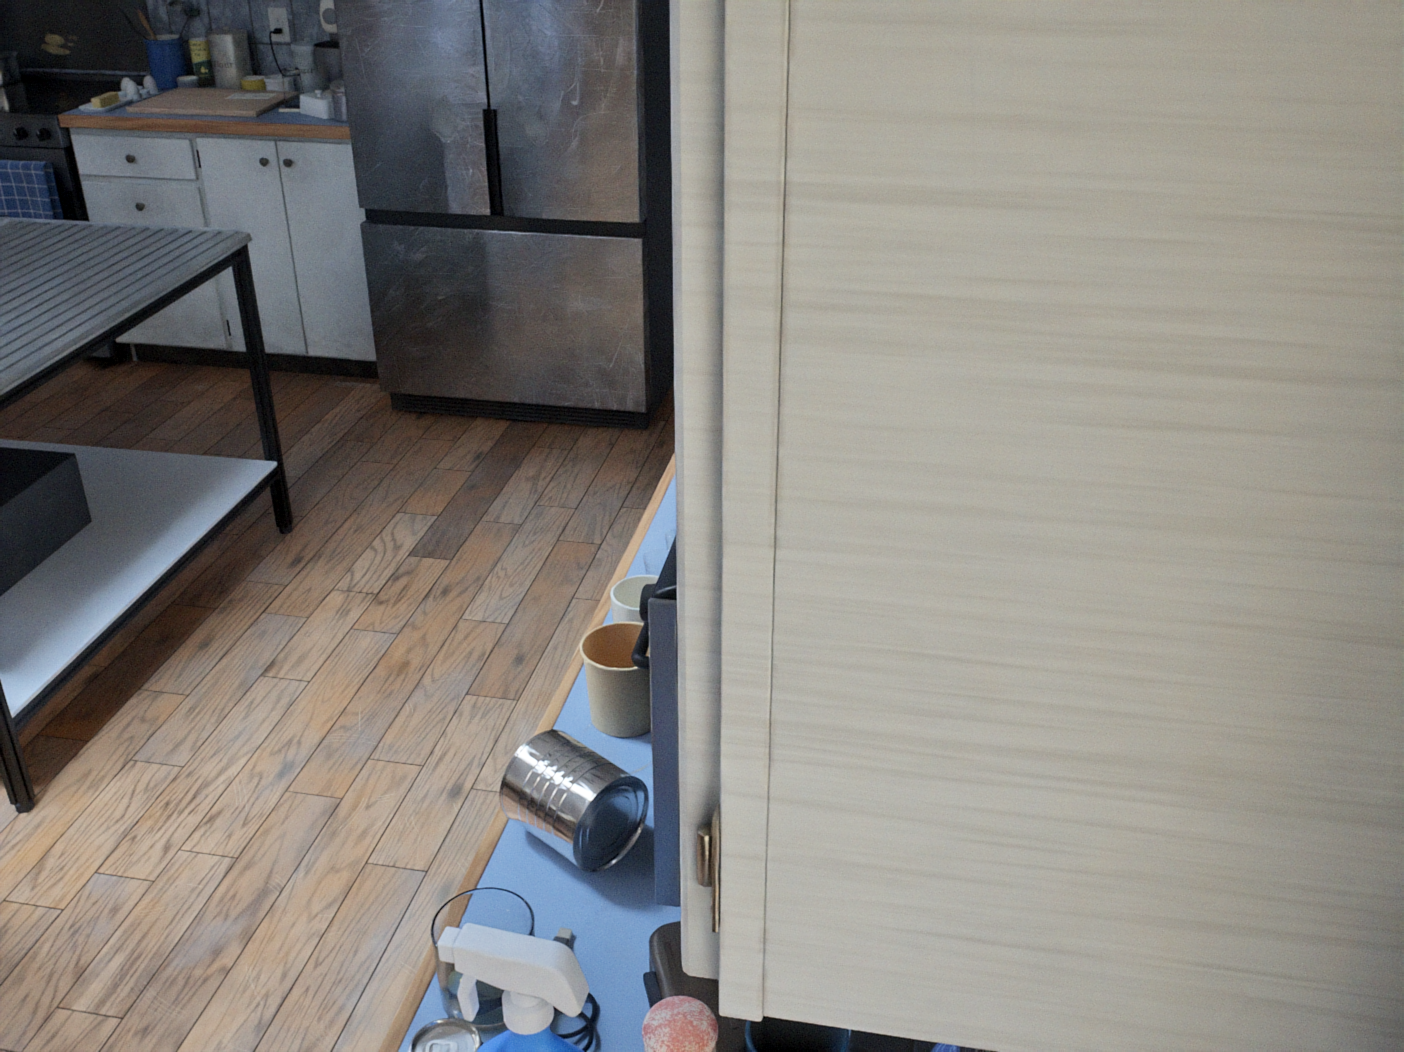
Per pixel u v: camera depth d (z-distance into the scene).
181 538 3.344
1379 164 0.379
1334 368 0.408
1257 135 0.382
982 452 0.443
